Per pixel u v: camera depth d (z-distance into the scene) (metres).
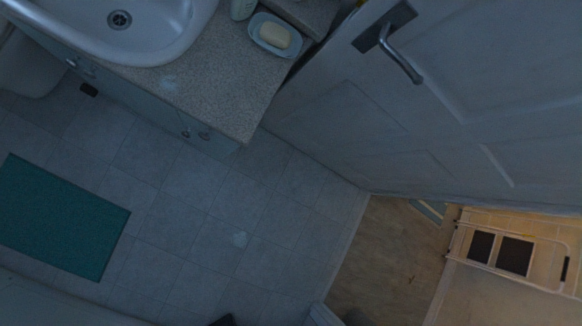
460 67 0.362
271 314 1.320
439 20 0.307
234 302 1.241
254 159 1.295
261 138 1.310
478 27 0.285
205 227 1.196
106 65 0.360
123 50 0.360
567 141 0.364
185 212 1.161
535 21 0.237
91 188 0.995
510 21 0.254
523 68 0.298
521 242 1.424
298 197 1.387
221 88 0.434
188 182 1.169
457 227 1.926
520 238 1.457
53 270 0.919
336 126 0.864
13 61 0.636
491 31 0.279
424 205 1.815
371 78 0.518
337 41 0.460
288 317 1.360
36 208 0.893
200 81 0.420
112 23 0.463
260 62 0.462
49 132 0.925
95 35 0.448
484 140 0.494
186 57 0.410
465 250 1.864
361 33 0.406
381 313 1.650
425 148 0.677
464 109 0.450
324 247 1.451
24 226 0.871
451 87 0.415
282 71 0.480
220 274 1.218
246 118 0.452
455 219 2.008
